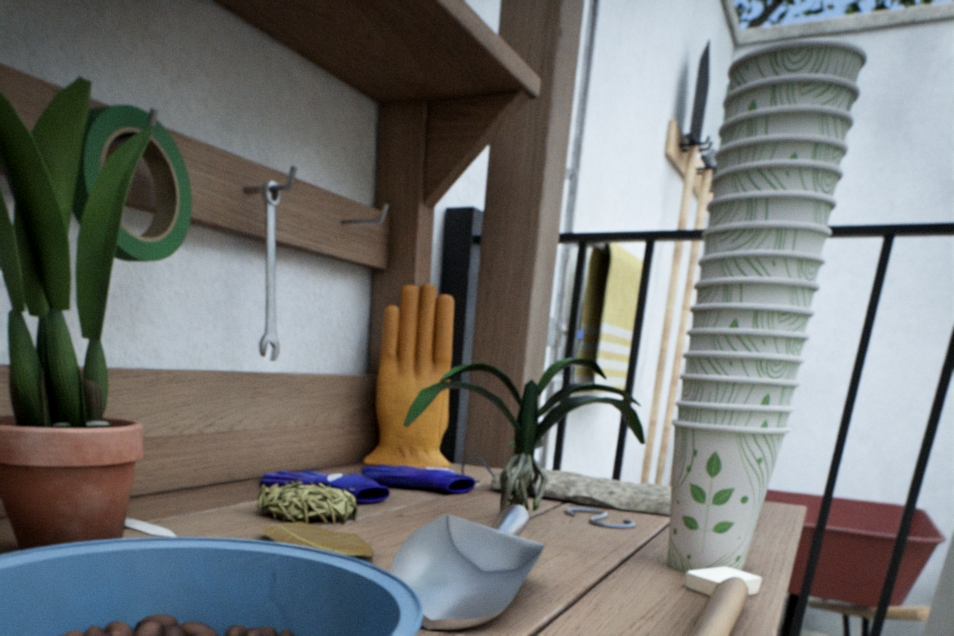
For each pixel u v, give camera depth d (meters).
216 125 0.758
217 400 0.794
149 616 0.316
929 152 2.675
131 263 0.703
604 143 1.793
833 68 0.445
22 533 0.484
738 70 0.472
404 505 0.764
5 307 0.607
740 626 0.445
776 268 0.478
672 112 2.275
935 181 2.687
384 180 0.999
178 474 0.766
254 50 0.782
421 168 0.971
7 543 0.533
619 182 1.956
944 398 0.959
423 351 0.988
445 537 0.515
